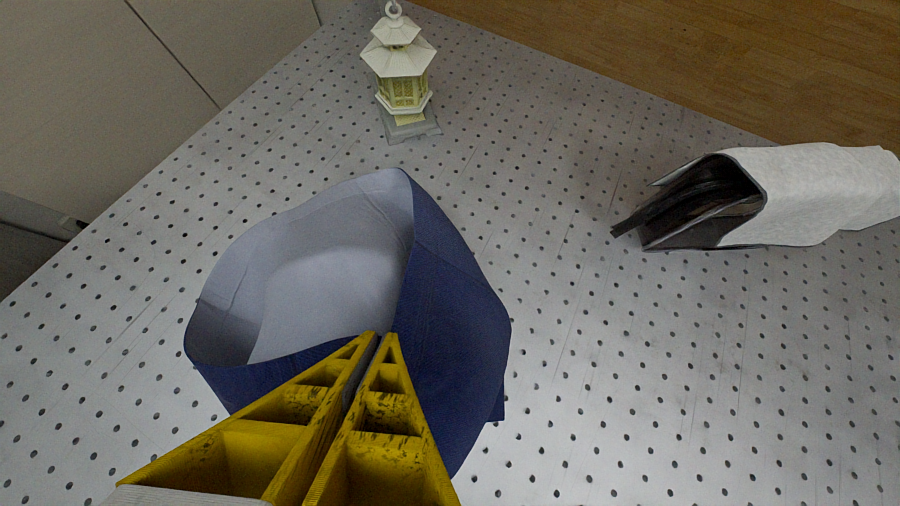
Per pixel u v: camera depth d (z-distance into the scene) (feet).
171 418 0.941
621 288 1.197
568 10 1.540
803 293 1.227
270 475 0.241
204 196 1.274
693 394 1.047
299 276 0.522
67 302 1.068
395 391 0.329
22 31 1.444
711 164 1.005
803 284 1.244
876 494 0.946
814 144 0.902
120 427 0.924
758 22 1.236
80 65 1.673
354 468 0.236
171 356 1.015
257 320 0.761
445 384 0.485
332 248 0.557
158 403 0.956
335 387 0.289
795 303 1.207
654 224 1.101
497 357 0.707
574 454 0.957
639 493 0.922
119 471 0.879
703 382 1.065
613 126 1.563
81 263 1.129
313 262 0.533
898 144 1.332
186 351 0.543
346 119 1.491
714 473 0.952
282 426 0.239
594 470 0.942
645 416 1.012
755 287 1.227
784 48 1.262
